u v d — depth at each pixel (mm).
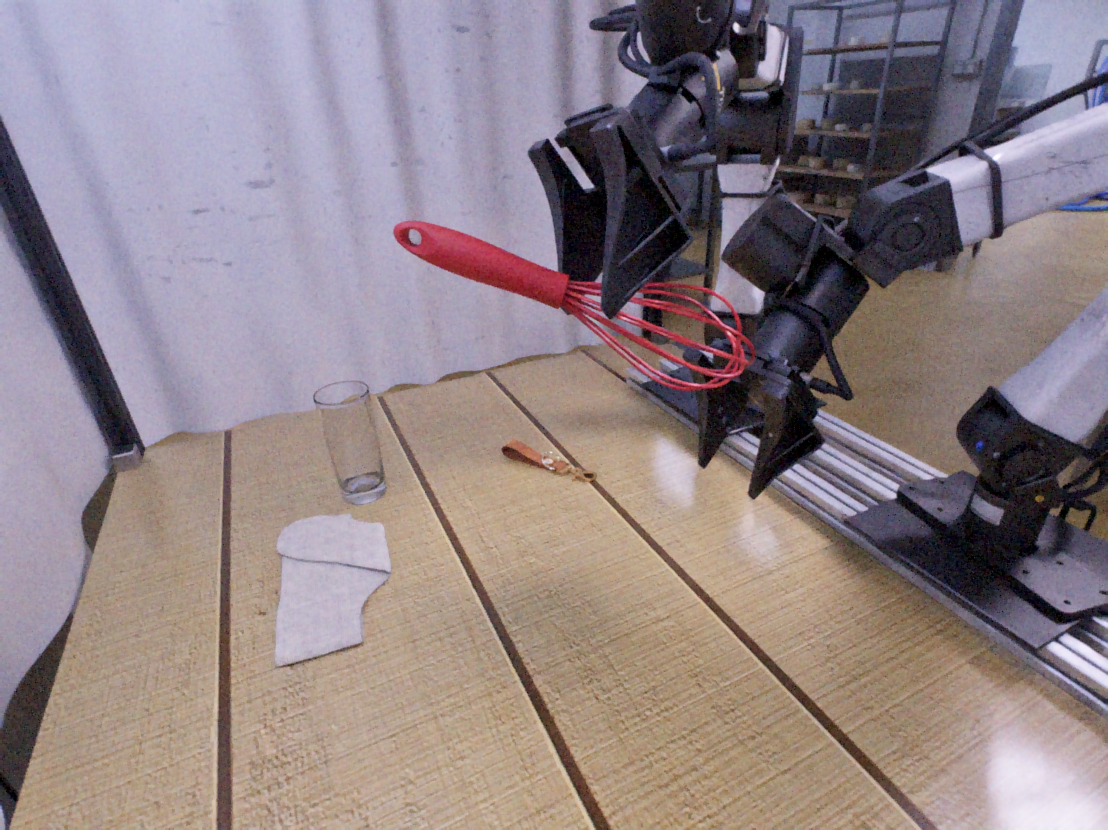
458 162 963
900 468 751
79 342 816
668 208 404
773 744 474
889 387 2822
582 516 737
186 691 541
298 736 497
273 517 762
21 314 734
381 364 1057
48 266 768
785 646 555
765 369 485
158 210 821
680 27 385
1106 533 1883
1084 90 459
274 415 2846
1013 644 533
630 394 1022
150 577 674
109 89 746
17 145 735
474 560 676
